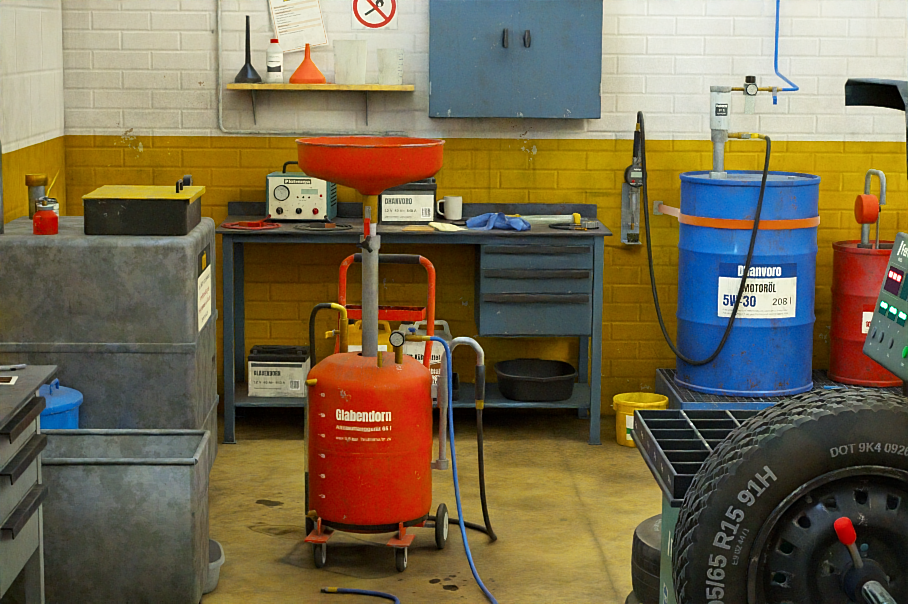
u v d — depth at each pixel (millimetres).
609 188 7924
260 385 7587
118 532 4678
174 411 6007
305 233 7276
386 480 5632
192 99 7808
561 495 6655
